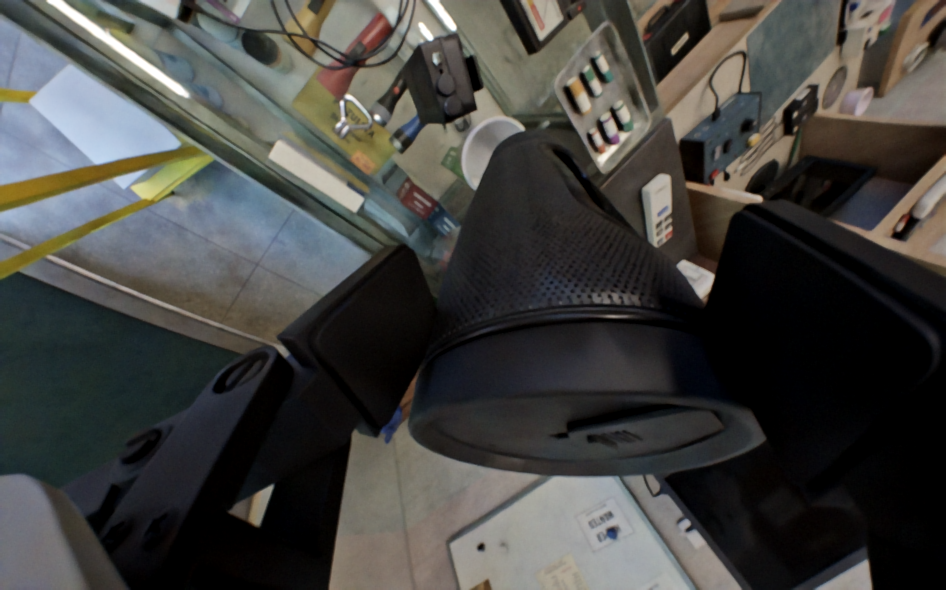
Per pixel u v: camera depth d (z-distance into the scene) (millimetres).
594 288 53
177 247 992
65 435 600
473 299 66
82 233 543
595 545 674
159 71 211
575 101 322
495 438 87
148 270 995
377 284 56
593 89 320
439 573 925
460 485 1065
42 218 764
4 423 517
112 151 610
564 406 59
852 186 556
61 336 736
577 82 302
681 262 606
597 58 298
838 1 478
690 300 56
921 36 559
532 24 247
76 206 792
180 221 950
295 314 1339
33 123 636
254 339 1334
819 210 575
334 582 804
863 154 591
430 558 981
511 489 922
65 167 726
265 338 1356
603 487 735
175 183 789
